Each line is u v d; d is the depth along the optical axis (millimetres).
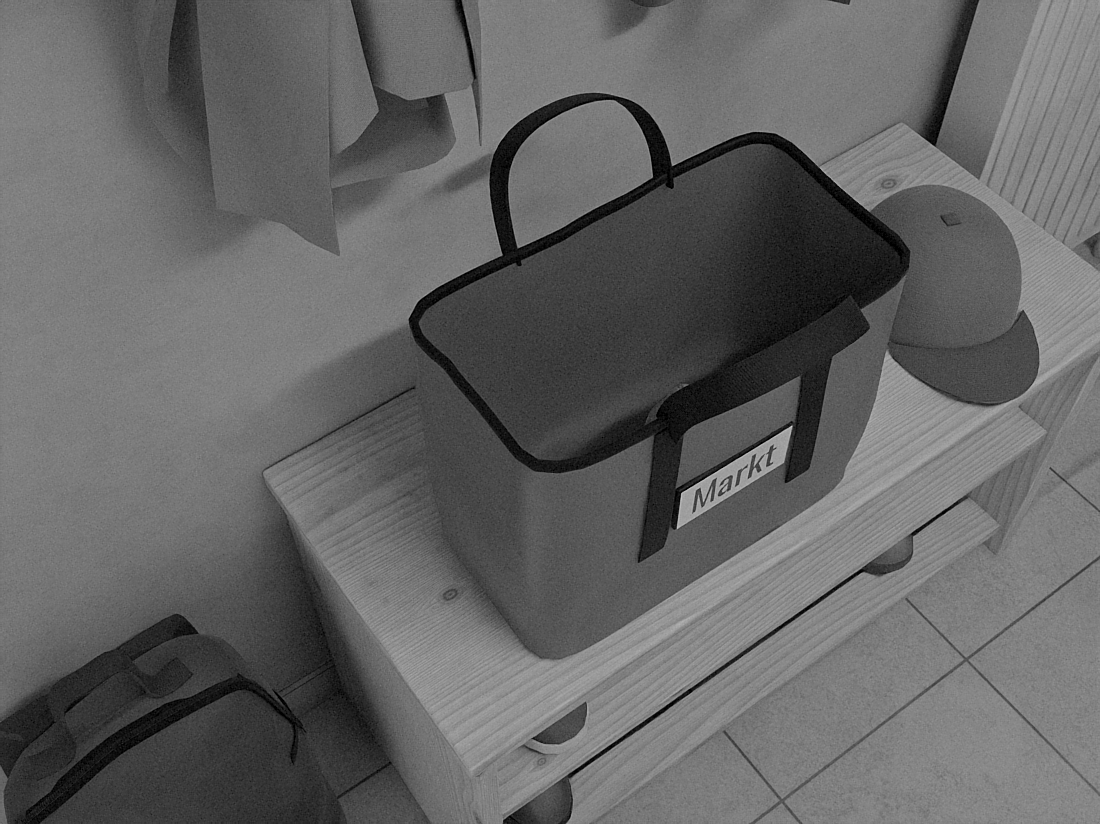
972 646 1589
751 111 1281
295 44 700
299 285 1057
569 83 1091
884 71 1382
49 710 1106
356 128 746
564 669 1064
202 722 1089
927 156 1433
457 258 1157
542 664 1066
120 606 1198
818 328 820
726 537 1077
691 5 1119
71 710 1101
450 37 773
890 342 1264
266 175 798
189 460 1119
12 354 925
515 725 1035
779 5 1194
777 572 1358
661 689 1280
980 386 1219
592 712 1266
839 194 994
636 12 1083
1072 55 1390
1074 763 1499
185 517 1169
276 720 1191
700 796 1479
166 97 805
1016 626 1605
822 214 1030
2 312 895
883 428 1209
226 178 813
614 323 1114
